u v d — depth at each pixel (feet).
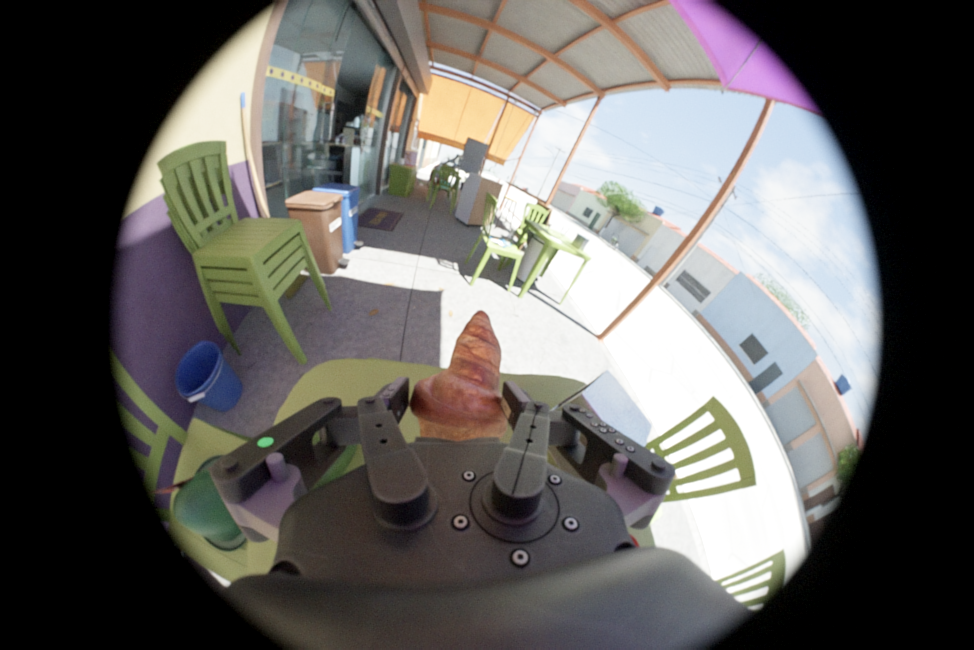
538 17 2.503
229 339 1.663
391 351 3.473
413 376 1.029
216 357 1.360
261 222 1.633
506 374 1.290
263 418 1.673
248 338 2.187
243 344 2.070
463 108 12.191
